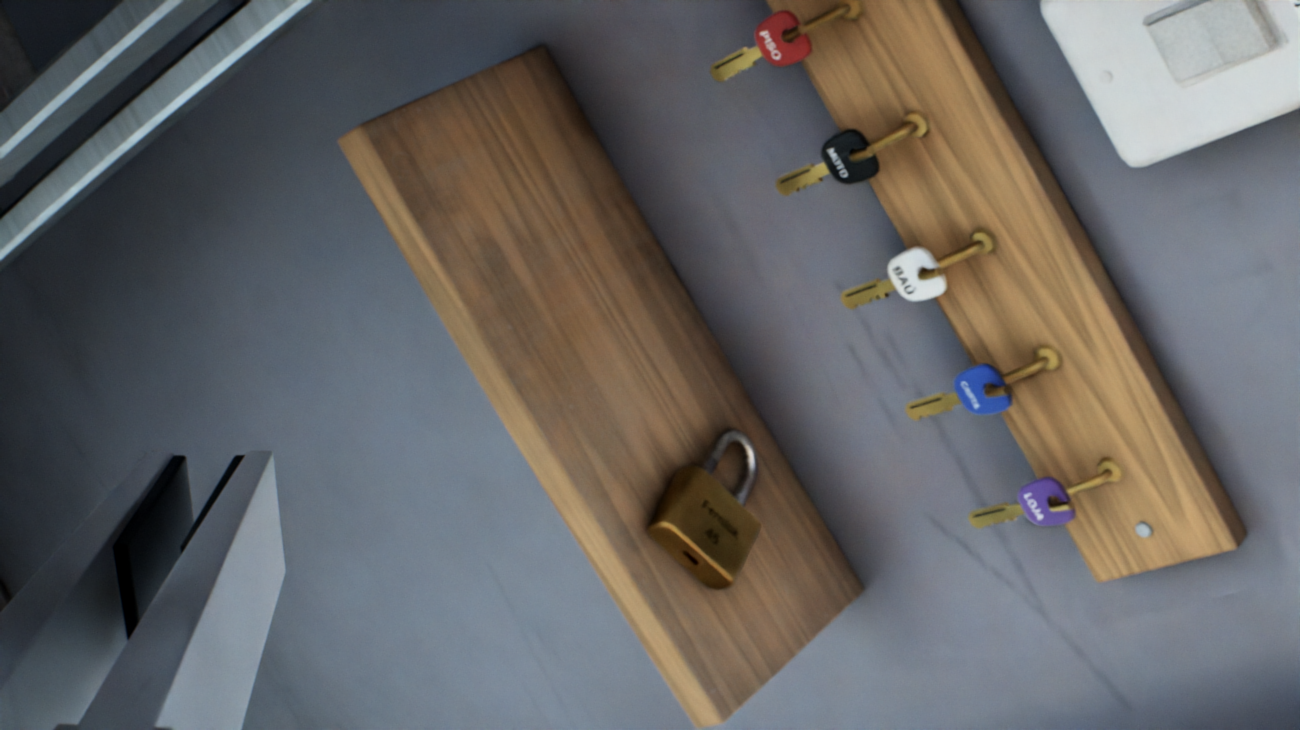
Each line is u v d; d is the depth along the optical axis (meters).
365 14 0.867
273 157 0.942
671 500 0.793
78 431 1.151
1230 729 0.829
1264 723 0.819
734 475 0.841
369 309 0.959
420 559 1.034
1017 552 0.837
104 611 0.210
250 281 0.995
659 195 0.835
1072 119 0.727
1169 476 0.765
